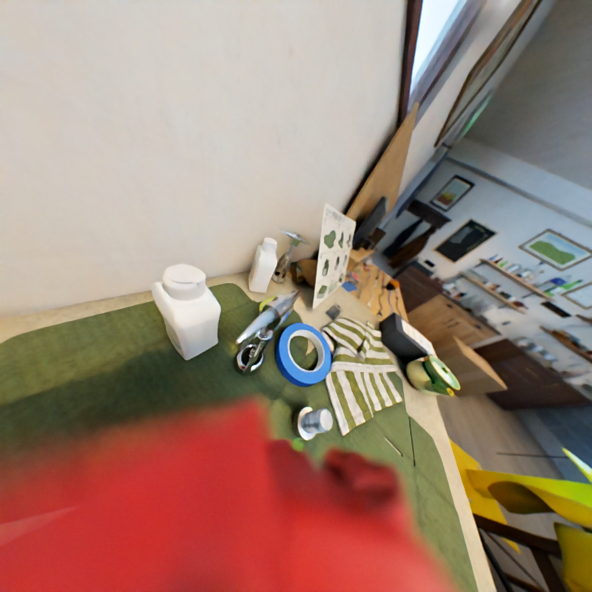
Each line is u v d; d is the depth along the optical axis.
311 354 0.262
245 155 0.184
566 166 1.345
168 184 0.150
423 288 2.189
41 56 0.079
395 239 2.329
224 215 0.217
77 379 0.122
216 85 0.129
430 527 0.168
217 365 0.178
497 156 1.613
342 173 0.373
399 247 2.343
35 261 0.123
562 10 0.763
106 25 0.085
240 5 0.111
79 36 0.082
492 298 2.093
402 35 0.230
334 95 0.215
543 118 1.160
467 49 0.412
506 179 1.631
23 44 0.075
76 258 0.138
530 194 1.591
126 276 0.179
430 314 2.256
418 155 0.810
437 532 0.168
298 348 0.257
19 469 0.089
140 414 0.125
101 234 0.140
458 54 0.423
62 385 0.117
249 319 0.249
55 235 0.121
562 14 0.772
